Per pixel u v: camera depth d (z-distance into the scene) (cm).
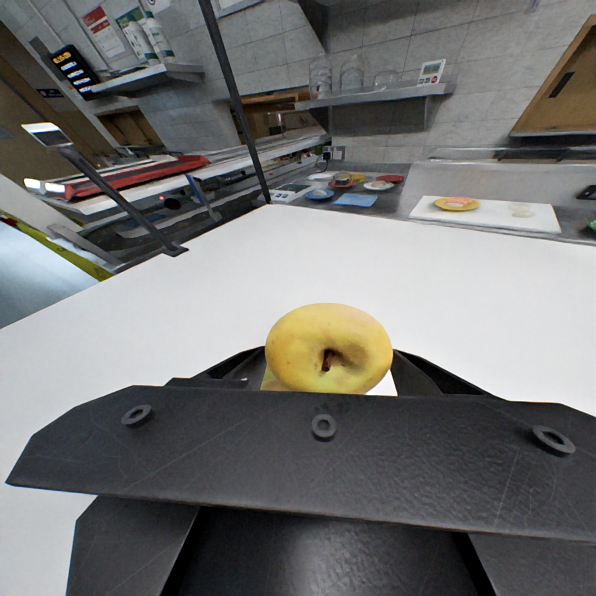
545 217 59.2
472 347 30.0
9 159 223.3
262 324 36.6
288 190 98.0
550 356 28.1
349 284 42.7
